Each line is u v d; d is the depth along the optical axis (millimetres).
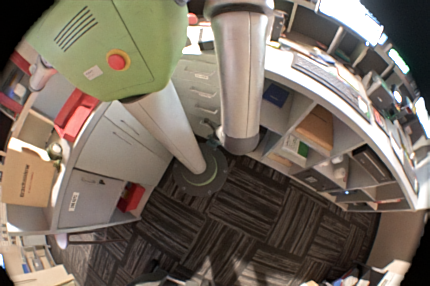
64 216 366
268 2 57
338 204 898
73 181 397
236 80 163
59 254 1126
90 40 74
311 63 297
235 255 1007
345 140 405
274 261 937
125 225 1182
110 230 1181
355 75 288
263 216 1071
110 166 581
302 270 848
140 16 67
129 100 230
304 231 969
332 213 953
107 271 1038
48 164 296
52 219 282
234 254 1011
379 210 413
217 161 1199
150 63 146
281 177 1138
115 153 581
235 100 192
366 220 795
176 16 101
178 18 108
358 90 266
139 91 210
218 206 1143
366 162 315
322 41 383
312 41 401
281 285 839
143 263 1056
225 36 112
